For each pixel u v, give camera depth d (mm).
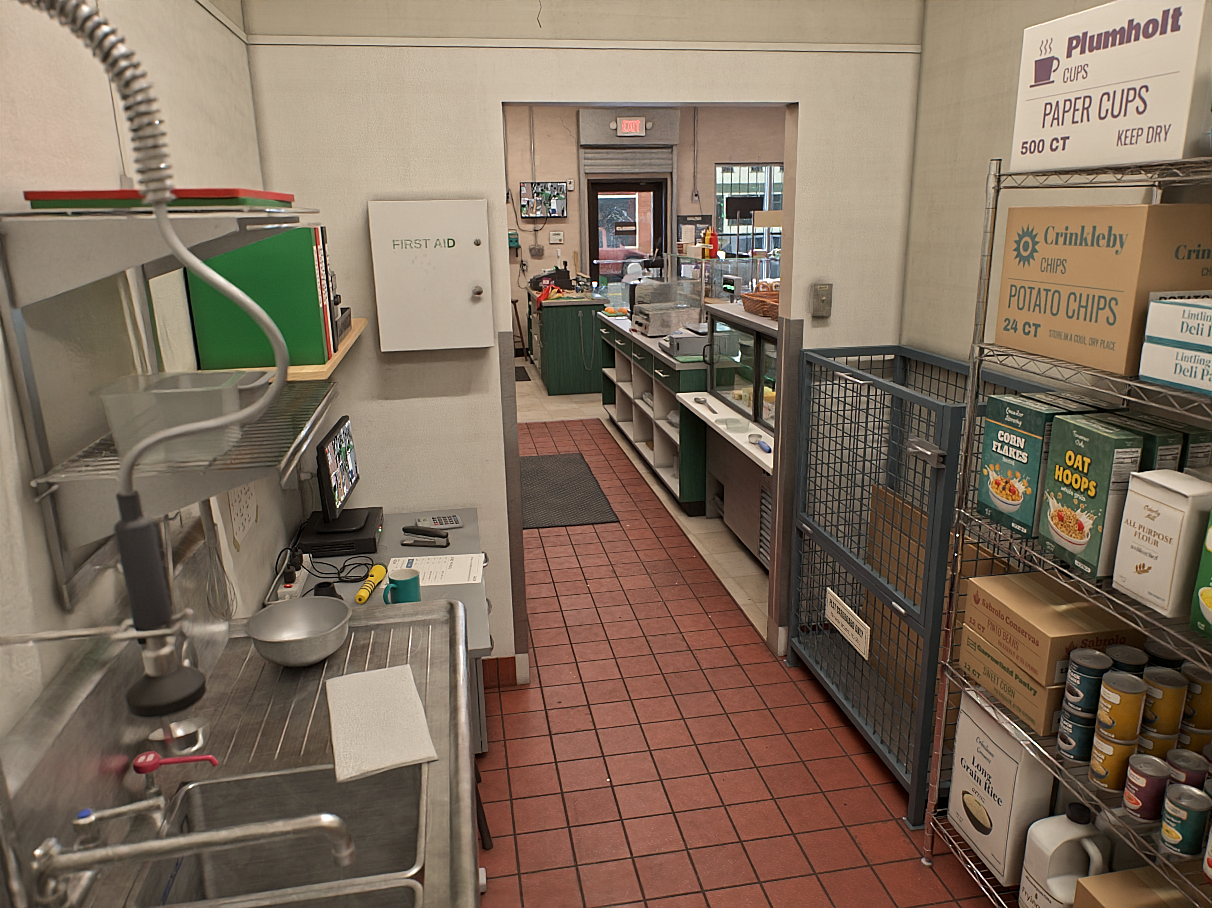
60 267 1086
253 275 1839
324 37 2600
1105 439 1619
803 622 3265
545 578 4253
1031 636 1872
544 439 6869
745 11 2799
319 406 1494
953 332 2850
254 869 1401
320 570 2523
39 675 1113
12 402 1091
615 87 2790
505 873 2354
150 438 811
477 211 2673
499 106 2743
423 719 1491
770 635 3539
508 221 10405
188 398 1330
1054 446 1774
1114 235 1568
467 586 2395
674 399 5538
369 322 2848
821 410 3220
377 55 2643
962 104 2718
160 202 753
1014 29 2451
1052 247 1735
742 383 4892
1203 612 1435
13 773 970
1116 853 1908
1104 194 2156
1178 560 1480
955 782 2225
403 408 2942
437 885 1131
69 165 1302
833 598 2931
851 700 2928
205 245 1565
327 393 1600
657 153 10437
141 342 1552
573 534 4827
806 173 2974
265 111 2629
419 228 2656
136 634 837
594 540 4733
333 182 2716
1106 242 1588
